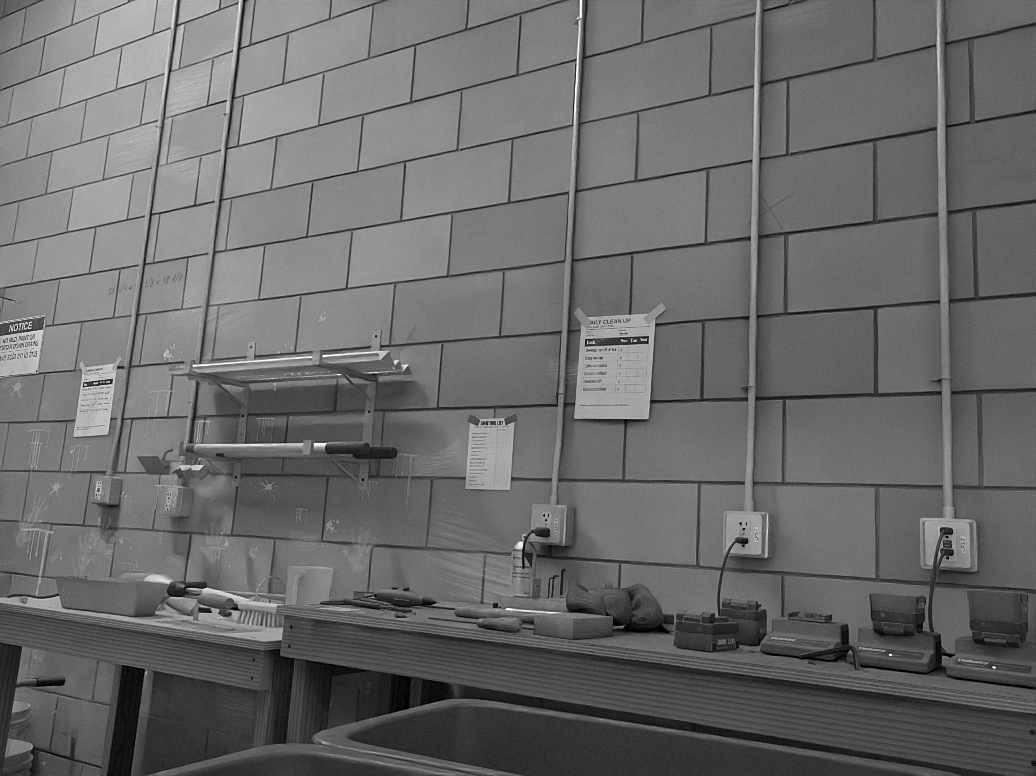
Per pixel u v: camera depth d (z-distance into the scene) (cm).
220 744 284.1
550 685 162.6
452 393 261.5
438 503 257.0
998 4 202.0
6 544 363.9
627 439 229.8
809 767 80.8
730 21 237.1
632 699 154.2
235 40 342.0
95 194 375.9
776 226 219.4
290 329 301.4
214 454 298.0
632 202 241.6
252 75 336.1
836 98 217.4
